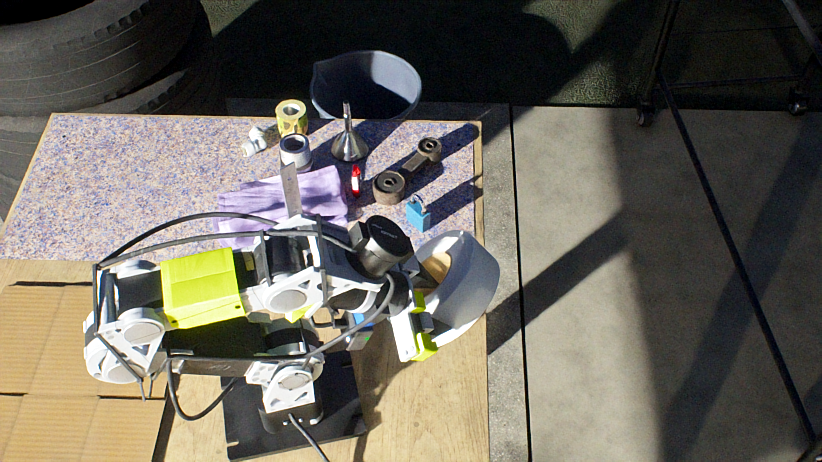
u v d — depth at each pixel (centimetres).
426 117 263.4
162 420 112.3
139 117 148.6
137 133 146.1
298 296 88.0
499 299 220.6
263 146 142.0
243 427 110.7
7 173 190.4
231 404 112.8
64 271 127.9
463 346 119.1
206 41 196.8
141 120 148.1
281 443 109.2
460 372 116.5
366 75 246.3
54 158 142.5
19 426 111.3
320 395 107.9
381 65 243.1
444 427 111.4
